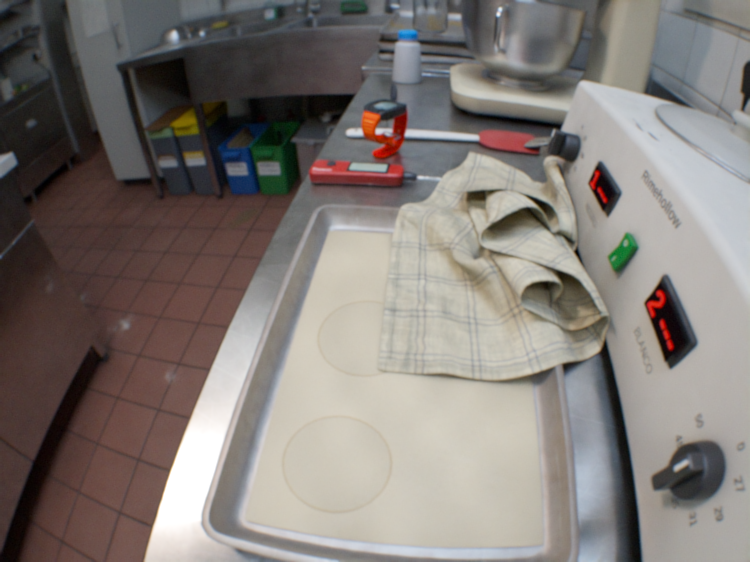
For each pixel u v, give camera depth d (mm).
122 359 1301
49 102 2147
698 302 167
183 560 164
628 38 473
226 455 198
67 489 896
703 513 121
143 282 1607
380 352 269
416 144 509
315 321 290
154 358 1317
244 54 1475
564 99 558
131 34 1517
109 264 1702
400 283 315
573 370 260
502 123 577
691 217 180
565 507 178
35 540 729
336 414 237
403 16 1230
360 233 364
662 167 213
